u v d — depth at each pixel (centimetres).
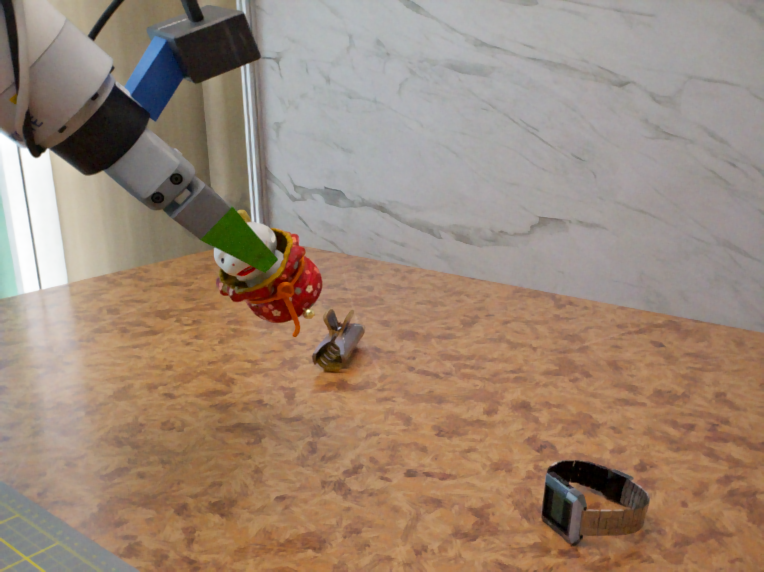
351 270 111.7
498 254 103.5
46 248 128.1
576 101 91.4
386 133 110.2
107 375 75.8
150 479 56.9
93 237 137.3
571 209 95.3
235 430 64.2
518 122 96.9
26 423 66.0
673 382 72.3
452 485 55.5
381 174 112.7
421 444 61.5
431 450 60.5
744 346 80.8
